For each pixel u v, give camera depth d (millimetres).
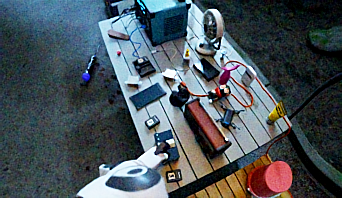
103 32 1073
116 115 1584
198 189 1285
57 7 2519
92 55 1943
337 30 1947
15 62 1926
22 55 1988
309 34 2079
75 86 1738
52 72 1830
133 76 871
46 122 1537
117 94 1694
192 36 1056
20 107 1608
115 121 1555
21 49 2044
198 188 1287
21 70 1860
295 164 1348
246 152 717
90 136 1485
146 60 913
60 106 1624
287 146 1436
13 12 2434
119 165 439
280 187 686
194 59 966
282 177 708
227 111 784
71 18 2314
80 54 1953
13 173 1300
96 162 1378
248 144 734
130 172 337
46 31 2209
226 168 1363
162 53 987
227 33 1966
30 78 1797
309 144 1328
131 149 1435
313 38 1972
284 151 1415
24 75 1821
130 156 1407
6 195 1237
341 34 1911
